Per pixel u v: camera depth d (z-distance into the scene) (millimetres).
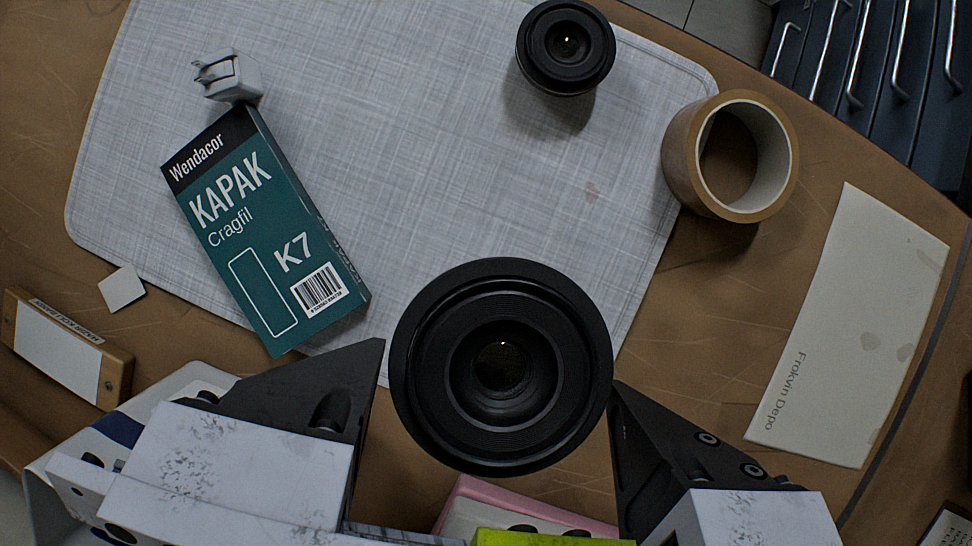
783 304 401
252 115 359
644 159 382
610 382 157
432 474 423
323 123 380
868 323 402
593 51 331
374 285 397
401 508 428
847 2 736
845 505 430
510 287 151
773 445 418
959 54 451
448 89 376
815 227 391
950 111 463
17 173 389
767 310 401
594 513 428
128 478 78
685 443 135
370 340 161
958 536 437
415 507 428
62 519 244
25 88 377
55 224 396
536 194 387
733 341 405
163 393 339
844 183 385
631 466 141
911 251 393
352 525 101
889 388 411
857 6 719
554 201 387
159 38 370
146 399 322
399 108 378
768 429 415
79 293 405
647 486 130
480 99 377
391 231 391
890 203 387
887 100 600
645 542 121
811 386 410
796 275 397
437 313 147
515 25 369
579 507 427
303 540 80
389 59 373
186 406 97
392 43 372
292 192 365
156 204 389
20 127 382
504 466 148
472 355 157
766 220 391
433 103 378
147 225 392
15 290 391
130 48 370
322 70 374
